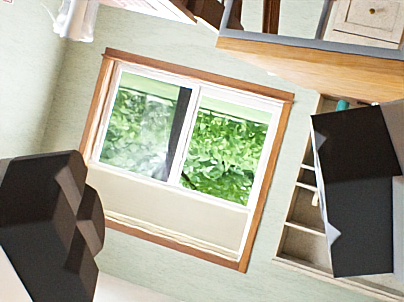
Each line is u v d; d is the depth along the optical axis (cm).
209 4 192.5
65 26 199.8
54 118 511.2
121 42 497.9
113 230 492.7
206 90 490.9
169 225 483.6
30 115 488.0
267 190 459.2
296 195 450.2
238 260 462.9
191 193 478.6
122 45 497.6
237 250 468.3
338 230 8.3
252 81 467.4
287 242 454.3
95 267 9.7
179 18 284.2
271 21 245.1
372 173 7.8
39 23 466.9
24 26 450.7
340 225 8.2
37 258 8.7
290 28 461.4
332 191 7.9
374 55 149.8
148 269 483.3
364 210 8.0
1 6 421.0
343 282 417.1
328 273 422.0
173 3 259.4
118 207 495.9
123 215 494.7
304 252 450.6
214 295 468.1
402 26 385.8
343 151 8.2
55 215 8.4
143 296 457.4
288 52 165.5
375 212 8.1
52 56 495.1
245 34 175.3
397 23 386.7
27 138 492.5
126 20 497.6
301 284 451.0
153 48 490.2
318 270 423.8
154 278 481.6
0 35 428.1
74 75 508.0
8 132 466.6
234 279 464.5
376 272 8.8
